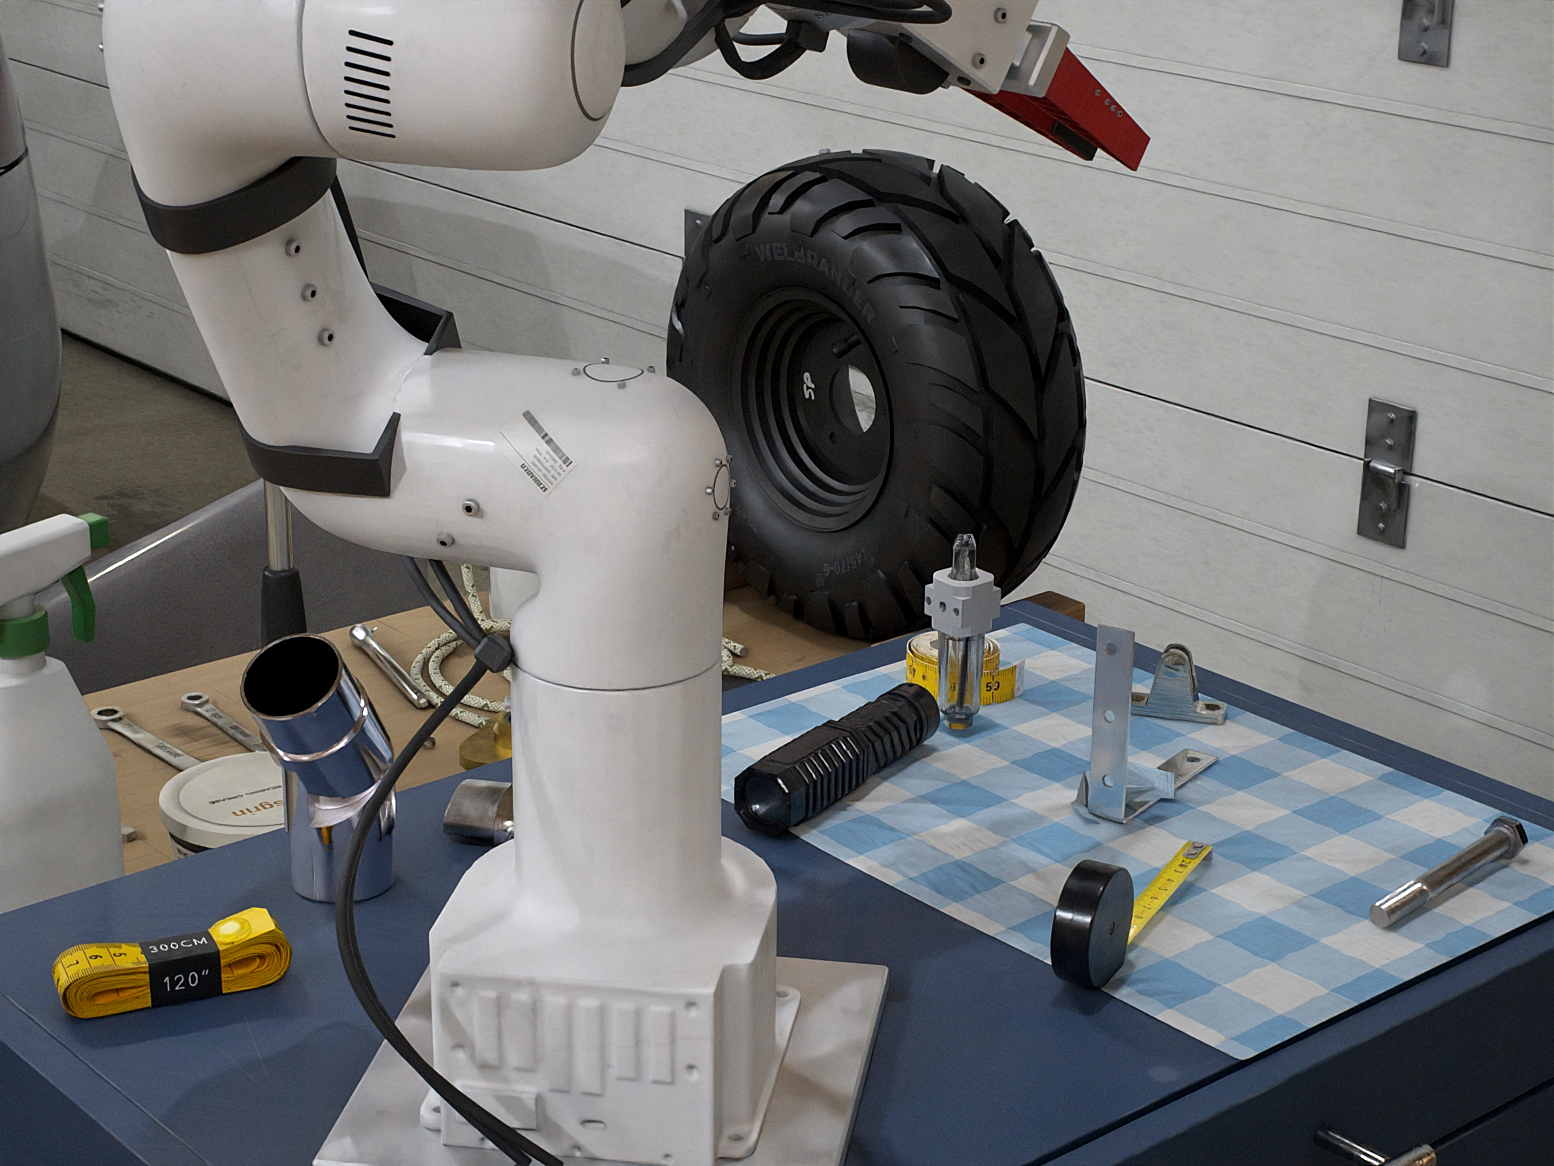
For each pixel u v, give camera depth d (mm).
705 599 1031
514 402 1013
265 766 1640
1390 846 1340
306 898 1277
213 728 1893
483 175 4409
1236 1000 1194
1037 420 1922
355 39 859
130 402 5256
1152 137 3320
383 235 4671
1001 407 1902
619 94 4094
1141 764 1428
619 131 4114
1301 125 3146
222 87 882
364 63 860
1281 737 1463
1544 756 3076
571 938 1053
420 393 1024
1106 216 3405
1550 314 2948
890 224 1911
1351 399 3177
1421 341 3084
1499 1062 1246
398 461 1021
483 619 2058
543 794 1048
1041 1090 1124
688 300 2075
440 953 1054
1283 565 3308
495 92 852
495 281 4442
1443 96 2991
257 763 1644
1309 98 3126
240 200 934
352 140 884
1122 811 1353
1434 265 3049
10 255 3374
